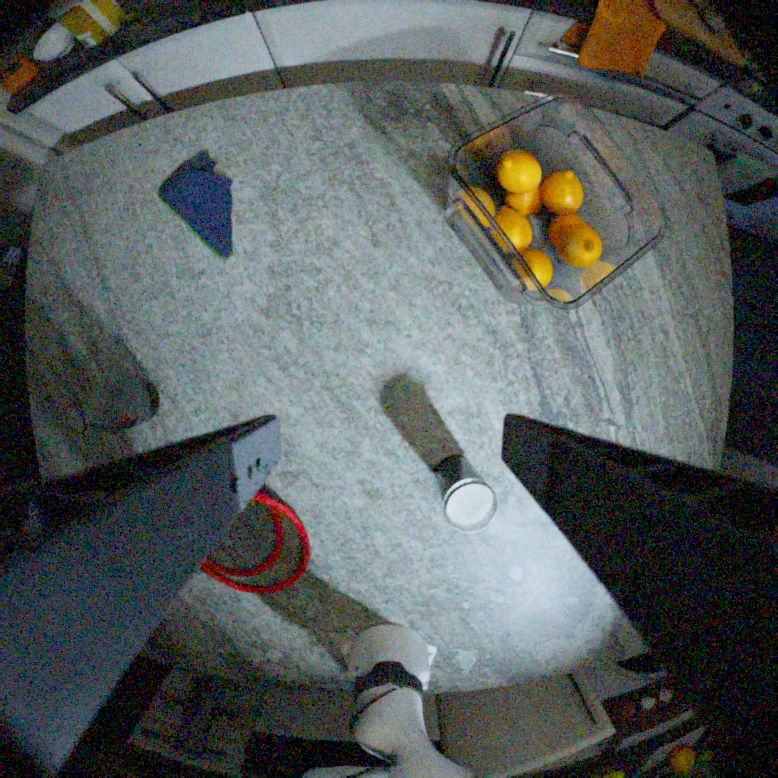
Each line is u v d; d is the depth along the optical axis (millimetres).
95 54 343
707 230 502
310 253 527
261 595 611
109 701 1698
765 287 1228
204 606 620
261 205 516
